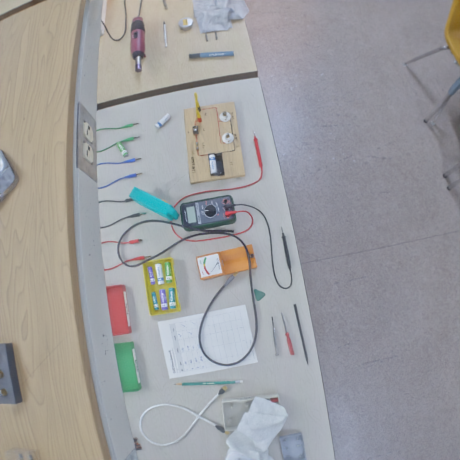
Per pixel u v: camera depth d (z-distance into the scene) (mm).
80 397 347
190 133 853
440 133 1844
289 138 1833
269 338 764
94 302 437
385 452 1494
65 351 358
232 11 936
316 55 1951
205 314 769
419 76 1928
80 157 463
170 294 769
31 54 447
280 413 704
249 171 843
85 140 488
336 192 1770
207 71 906
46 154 408
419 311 1642
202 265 774
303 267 1695
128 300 783
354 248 1711
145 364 753
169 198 831
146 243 810
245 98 886
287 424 723
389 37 1993
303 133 1839
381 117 1862
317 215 1747
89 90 519
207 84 927
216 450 711
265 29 1997
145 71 911
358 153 1815
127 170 848
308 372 747
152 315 757
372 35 1994
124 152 842
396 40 1989
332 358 1604
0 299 369
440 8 2079
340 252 1708
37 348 358
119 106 888
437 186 1776
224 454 709
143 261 775
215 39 931
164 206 762
